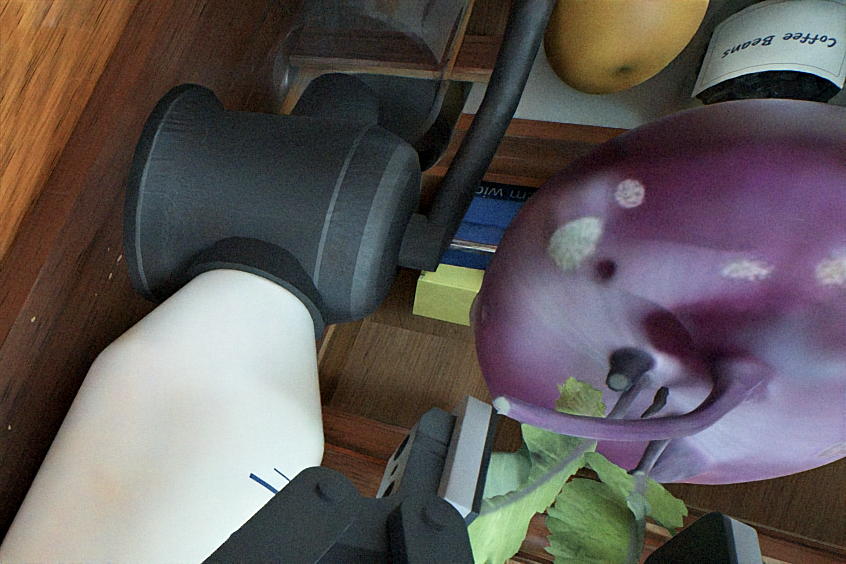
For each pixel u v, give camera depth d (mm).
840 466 613
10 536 217
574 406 167
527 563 425
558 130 476
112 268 253
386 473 151
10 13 190
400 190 221
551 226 163
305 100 255
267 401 205
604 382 174
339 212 220
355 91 250
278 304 225
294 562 108
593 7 352
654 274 151
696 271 146
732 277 143
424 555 114
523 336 180
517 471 151
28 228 223
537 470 158
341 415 449
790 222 136
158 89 241
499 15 291
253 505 203
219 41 267
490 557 155
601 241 156
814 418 154
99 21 224
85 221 228
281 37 316
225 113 247
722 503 632
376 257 226
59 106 220
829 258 135
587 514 155
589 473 673
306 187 223
